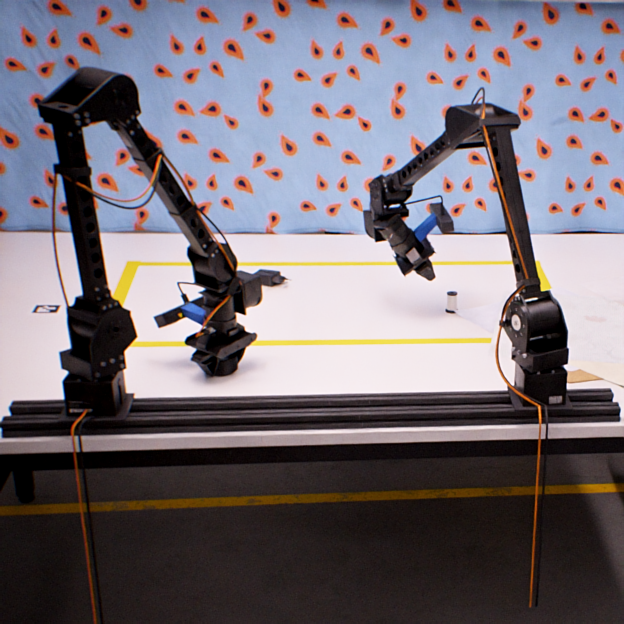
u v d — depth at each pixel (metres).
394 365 2.461
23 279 2.826
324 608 2.998
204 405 2.200
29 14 2.941
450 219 2.589
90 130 3.063
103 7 2.941
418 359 2.494
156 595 3.028
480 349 2.556
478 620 2.974
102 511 3.386
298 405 2.225
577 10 3.088
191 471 3.610
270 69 3.057
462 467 3.693
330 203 3.231
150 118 3.077
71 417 2.111
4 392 2.276
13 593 3.023
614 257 3.160
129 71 3.018
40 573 3.104
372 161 3.182
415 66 3.106
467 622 2.965
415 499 3.504
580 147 3.252
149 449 2.142
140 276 2.881
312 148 3.161
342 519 3.387
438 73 3.114
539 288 2.208
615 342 2.605
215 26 2.992
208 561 3.173
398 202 2.635
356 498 3.496
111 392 2.100
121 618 2.939
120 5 2.948
